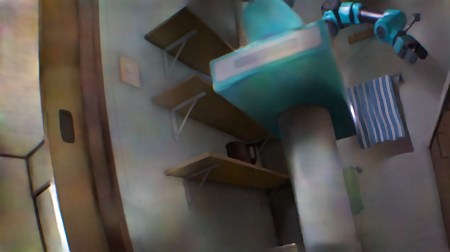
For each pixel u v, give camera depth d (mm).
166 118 862
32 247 2295
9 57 1165
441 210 1309
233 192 1208
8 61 1186
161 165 820
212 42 908
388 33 771
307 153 582
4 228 2047
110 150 642
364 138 1271
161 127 836
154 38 795
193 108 924
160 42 823
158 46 838
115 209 644
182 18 754
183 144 933
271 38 411
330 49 406
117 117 672
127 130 703
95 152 641
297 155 587
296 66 427
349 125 766
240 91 460
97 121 625
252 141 1401
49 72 546
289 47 408
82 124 640
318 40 401
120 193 662
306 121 577
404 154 1315
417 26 1203
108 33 645
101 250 660
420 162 1301
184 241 872
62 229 569
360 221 1421
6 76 1279
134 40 740
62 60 579
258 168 1056
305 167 586
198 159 781
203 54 957
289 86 486
